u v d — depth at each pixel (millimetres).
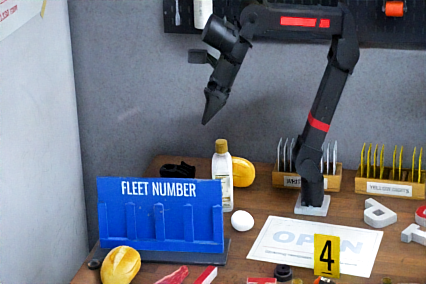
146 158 2720
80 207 2788
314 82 2508
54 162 2586
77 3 2617
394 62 2432
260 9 2159
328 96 2243
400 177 2393
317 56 2482
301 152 2281
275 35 2477
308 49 2483
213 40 2176
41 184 2508
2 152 2277
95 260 2169
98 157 2762
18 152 2363
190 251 2181
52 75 2545
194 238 2183
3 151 2282
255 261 2149
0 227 2286
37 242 2501
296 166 2292
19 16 2330
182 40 2570
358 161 2549
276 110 2564
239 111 2594
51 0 2515
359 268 2101
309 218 2316
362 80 2471
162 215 2163
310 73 2503
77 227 2773
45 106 2510
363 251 2165
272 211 2357
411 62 2420
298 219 2315
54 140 2579
